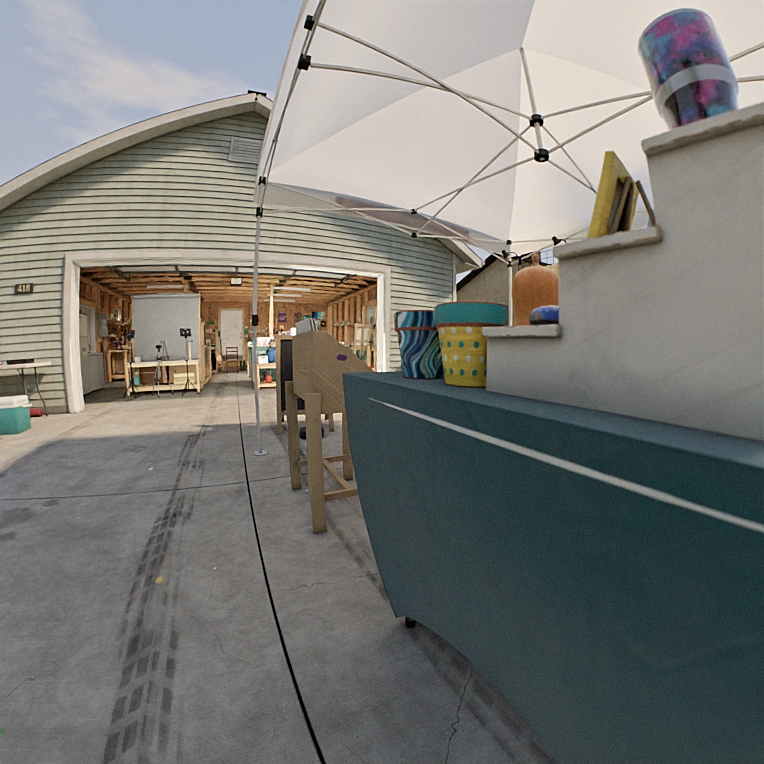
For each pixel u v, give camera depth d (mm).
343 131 1682
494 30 971
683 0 376
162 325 5041
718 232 131
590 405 244
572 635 201
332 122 1501
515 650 288
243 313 11023
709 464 112
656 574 136
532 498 235
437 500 375
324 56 907
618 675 154
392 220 2500
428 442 371
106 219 2907
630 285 201
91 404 3637
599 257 222
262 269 5656
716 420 147
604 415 219
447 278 5646
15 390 2542
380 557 662
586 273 236
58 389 2872
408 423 408
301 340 1318
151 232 3253
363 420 550
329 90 1154
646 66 159
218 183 3557
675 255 163
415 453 403
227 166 3572
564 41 978
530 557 242
